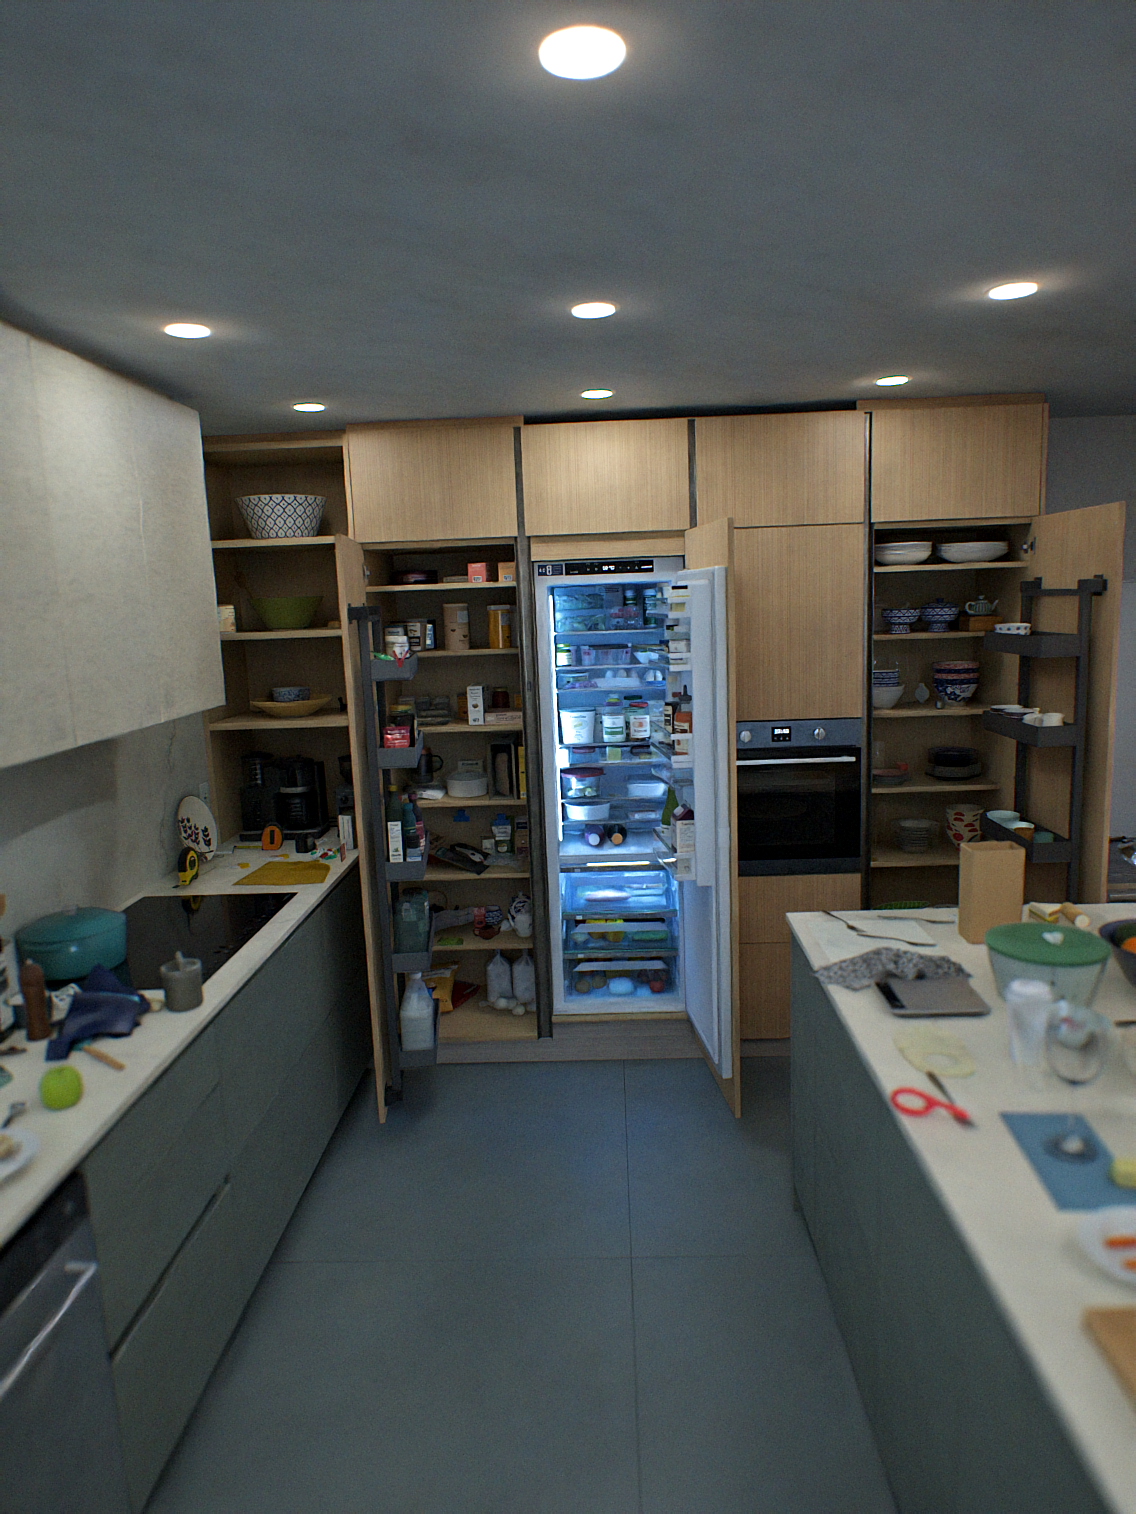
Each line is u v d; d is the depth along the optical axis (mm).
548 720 3748
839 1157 2288
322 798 4009
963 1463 1489
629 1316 2541
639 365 2834
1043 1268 1333
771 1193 3037
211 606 3088
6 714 2017
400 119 1334
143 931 2885
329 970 3312
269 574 4210
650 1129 3428
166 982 2293
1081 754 3151
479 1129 3471
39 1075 2010
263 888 3297
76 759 2937
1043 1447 1196
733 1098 3296
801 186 1610
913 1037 2018
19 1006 2221
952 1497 1545
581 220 1721
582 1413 2242
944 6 1118
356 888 3693
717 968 3244
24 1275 1576
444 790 4172
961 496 3511
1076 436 4054
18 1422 1546
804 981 2650
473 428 3521
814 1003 2524
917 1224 1690
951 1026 2074
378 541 3596
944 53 1218
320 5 1072
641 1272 2705
